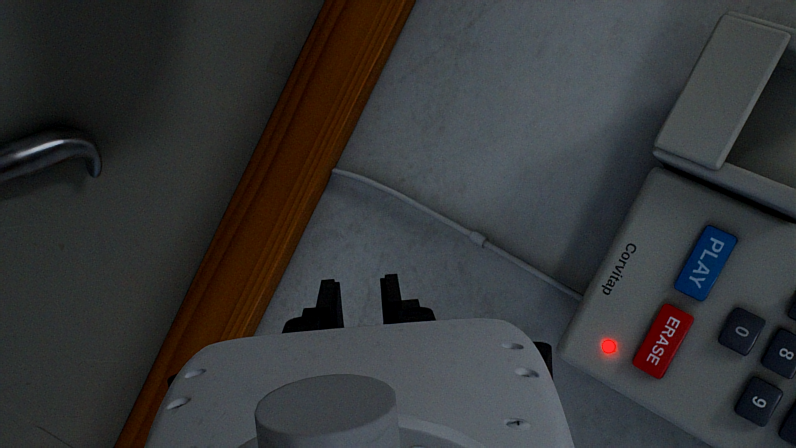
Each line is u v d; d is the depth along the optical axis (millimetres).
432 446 127
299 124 575
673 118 380
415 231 527
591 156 472
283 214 569
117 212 522
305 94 577
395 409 99
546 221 480
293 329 249
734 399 366
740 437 363
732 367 368
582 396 452
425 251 521
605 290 397
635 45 469
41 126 453
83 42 450
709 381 372
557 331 465
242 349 211
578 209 471
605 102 473
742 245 372
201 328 593
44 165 441
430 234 521
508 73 510
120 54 472
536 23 506
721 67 372
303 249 574
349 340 207
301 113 576
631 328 390
